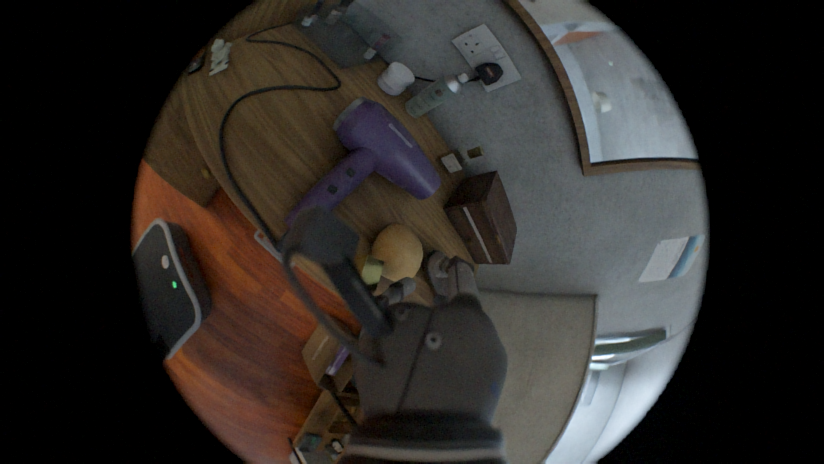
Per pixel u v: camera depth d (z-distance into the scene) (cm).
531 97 23.7
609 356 118.0
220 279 44.1
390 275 23.0
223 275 45.8
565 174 32.2
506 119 30.6
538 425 29.7
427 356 5.3
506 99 27.0
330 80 19.3
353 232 6.8
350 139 18.3
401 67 24.3
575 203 35.7
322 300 84.0
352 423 42.7
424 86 32.1
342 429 54.1
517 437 29.9
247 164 12.6
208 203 40.2
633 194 21.1
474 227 37.1
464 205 34.1
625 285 39.2
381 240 22.5
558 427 22.8
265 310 60.0
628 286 38.2
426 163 23.8
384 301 14.2
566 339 52.8
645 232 22.6
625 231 28.7
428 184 25.2
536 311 73.1
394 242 22.7
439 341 5.7
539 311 72.0
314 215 5.1
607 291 48.5
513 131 32.0
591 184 29.1
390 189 28.1
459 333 6.3
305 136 17.9
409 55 26.0
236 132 10.6
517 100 25.9
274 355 57.0
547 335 60.7
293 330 68.9
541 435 24.3
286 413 45.8
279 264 69.3
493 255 40.5
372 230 25.3
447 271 13.5
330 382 58.5
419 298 31.1
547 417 30.5
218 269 43.9
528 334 67.5
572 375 38.6
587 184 29.9
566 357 46.8
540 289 74.7
